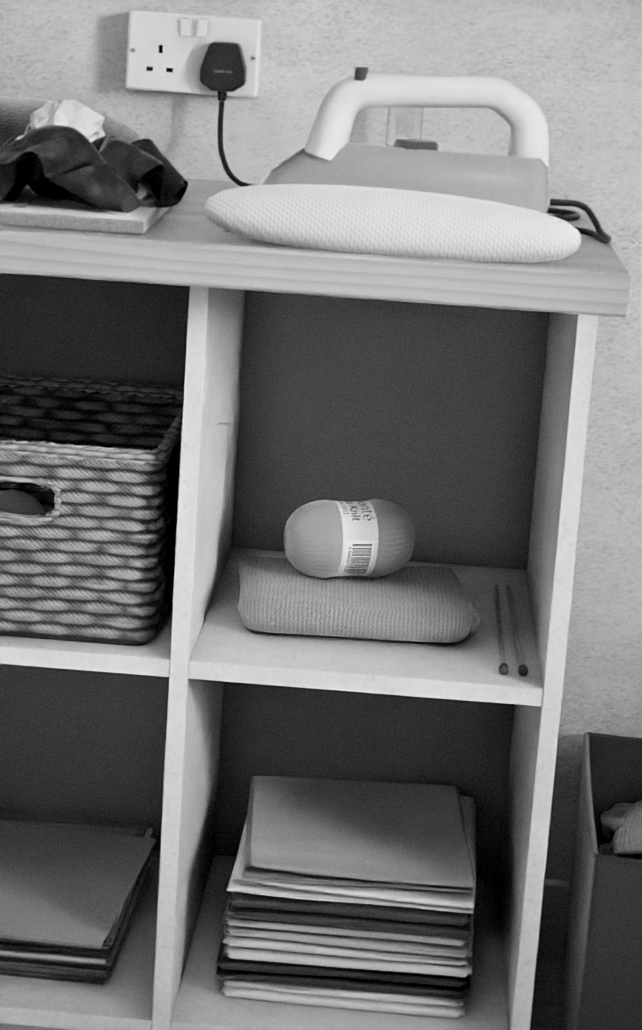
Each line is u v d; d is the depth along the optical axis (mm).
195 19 2444
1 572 2193
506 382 2552
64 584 2192
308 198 1928
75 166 1969
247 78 2456
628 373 2551
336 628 2258
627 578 2606
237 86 2438
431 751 2659
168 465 2221
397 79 2044
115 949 2368
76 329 2564
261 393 2570
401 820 2449
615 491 2583
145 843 2541
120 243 1932
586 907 2297
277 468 2590
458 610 2270
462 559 2603
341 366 2558
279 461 2588
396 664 2209
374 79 2045
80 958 2332
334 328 2549
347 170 2052
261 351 2559
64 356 2572
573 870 2611
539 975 2664
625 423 2564
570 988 2442
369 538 2315
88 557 2184
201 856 2514
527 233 1923
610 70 2473
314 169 2063
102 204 1972
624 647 2626
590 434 2569
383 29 2476
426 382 2557
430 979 2306
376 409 2568
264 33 2484
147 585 2192
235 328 2431
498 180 2021
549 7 2461
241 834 2696
